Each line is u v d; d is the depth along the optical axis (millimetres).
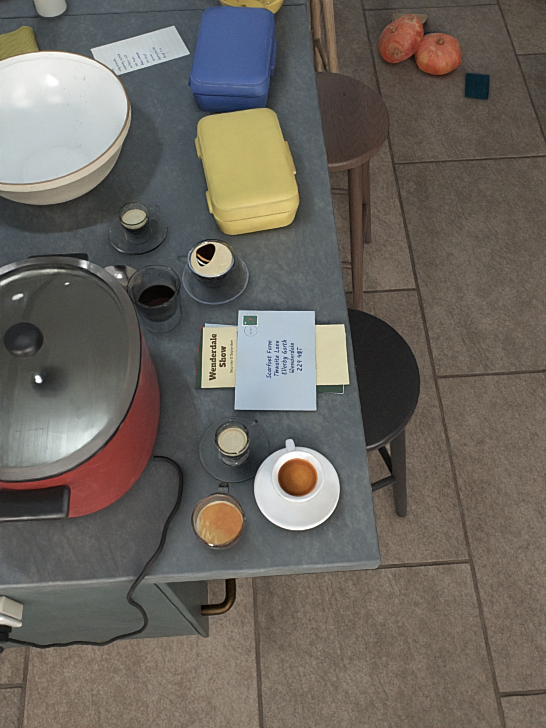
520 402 1962
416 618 1690
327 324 1019
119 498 896
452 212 2291
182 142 1194
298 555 860
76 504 818
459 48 2552
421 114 2507
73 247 1088
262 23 1228
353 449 926
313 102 1239
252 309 1032
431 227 2262
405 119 2496
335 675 1631
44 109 1168
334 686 1620
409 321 2092
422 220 2276
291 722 1585
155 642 1667
